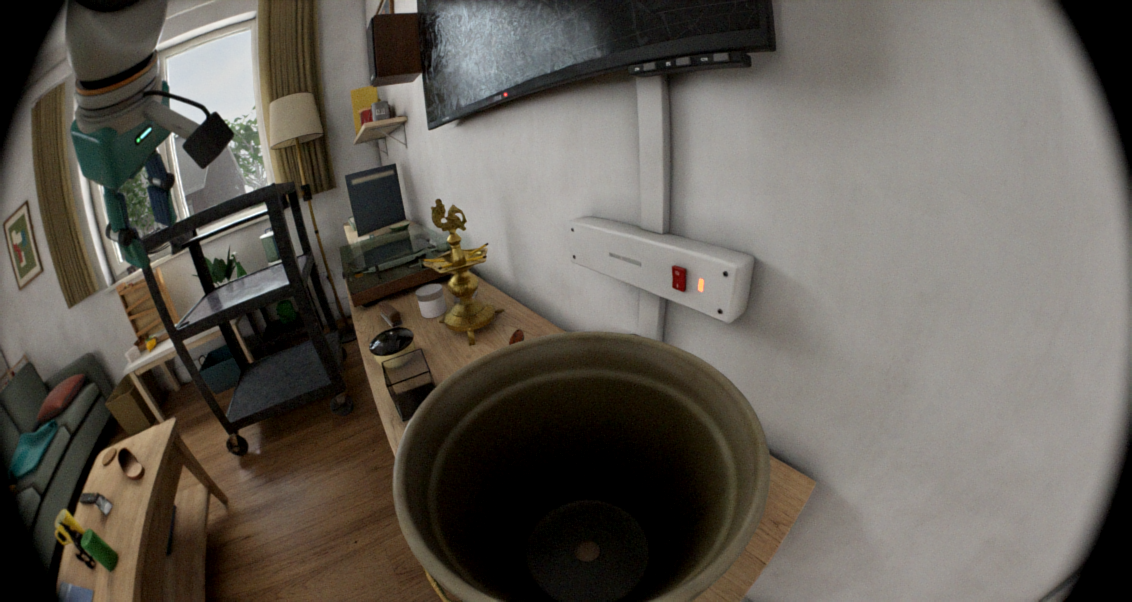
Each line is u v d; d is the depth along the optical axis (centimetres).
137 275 109.4
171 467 56.8
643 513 32.5
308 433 123.2
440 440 25.0
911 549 22.2
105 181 7.1
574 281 67.8
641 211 45.6
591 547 31.6
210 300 103.1
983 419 15.5
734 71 28.8
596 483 35.8
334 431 125.6
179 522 55.6
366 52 171.1
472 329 71.7
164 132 10.9
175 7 62.6
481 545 23.5
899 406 24.5
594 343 31.4
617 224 50.2
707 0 21.5
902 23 12.8
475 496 26.8
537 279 79.8
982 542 12.9
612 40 31.7
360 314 87.9
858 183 23.3
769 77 26.1
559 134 55.9
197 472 71.0
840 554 32.4
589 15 32.2
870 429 27.9
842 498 32.0
